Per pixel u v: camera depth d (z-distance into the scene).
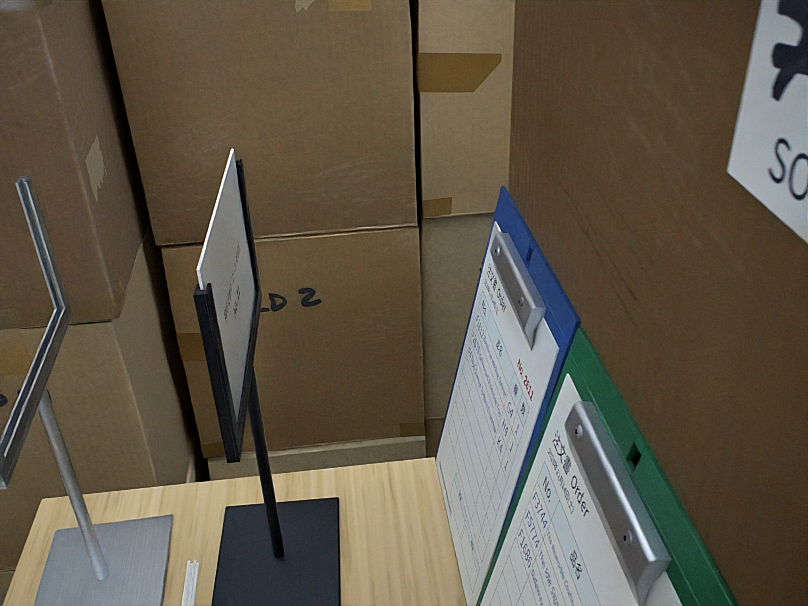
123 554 0.563
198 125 0.955
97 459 0.971
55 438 0.479
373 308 1.115
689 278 0.262
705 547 0.267
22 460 0.962
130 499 0.614
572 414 0.356
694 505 0.274
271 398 1.175
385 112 0.971
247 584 0.537
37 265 0.829
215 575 0.549
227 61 0.920
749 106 0.213
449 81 0.978
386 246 1.067
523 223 0.474
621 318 0.329
